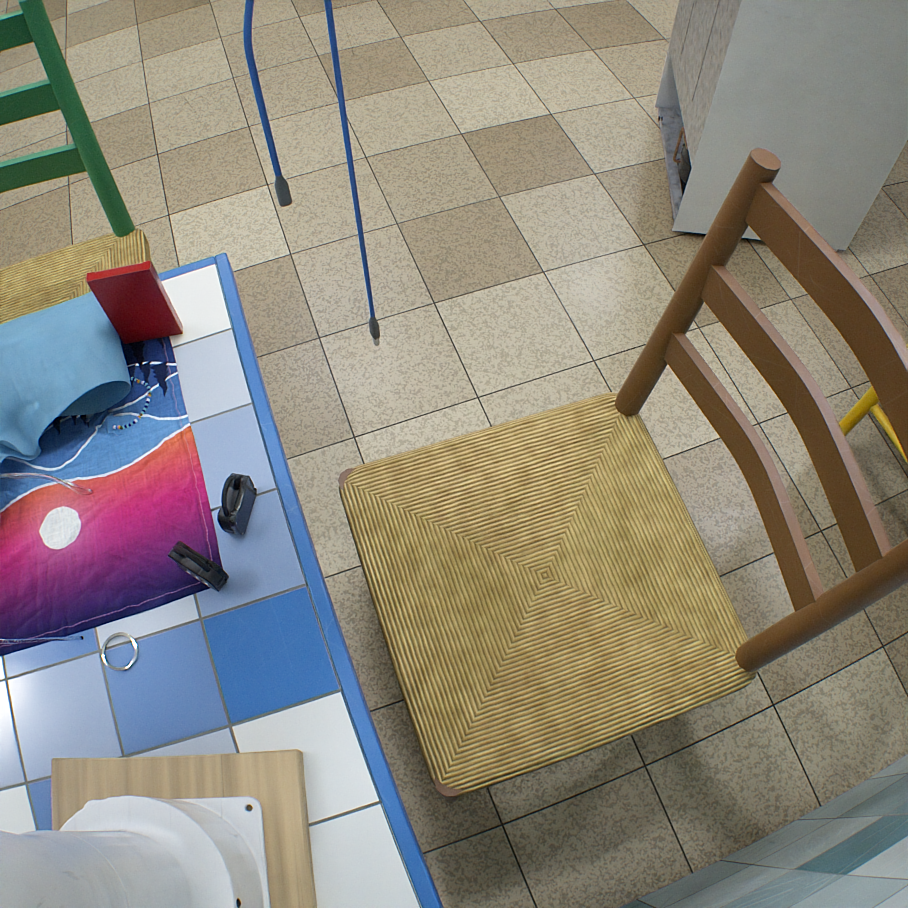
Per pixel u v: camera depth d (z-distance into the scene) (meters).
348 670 0.531
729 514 1.381
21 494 0.591
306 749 0.504
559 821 1.130
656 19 2.153
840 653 1.252
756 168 0.612
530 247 1.680
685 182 1.718
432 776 0.765
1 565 0.560
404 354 1.543
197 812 0.426
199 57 2.056
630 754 1.180
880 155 1.403
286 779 0.479
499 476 0.924
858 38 1.168
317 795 0.489
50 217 1.748
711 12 1.333
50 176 0.998
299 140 1.856
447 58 2.025
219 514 0.553
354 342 1.557
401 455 0.939
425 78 1.978
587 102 1.933
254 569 0.566
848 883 0.659
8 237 1.721
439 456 0.933
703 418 1.477
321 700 0.520
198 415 0.628
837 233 1.626
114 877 0.293
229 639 0.540
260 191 1.769
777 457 1.437
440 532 0.892
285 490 0.597
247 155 1.833
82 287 1.069
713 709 1.213
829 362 1.544
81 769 0.476
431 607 0.847
